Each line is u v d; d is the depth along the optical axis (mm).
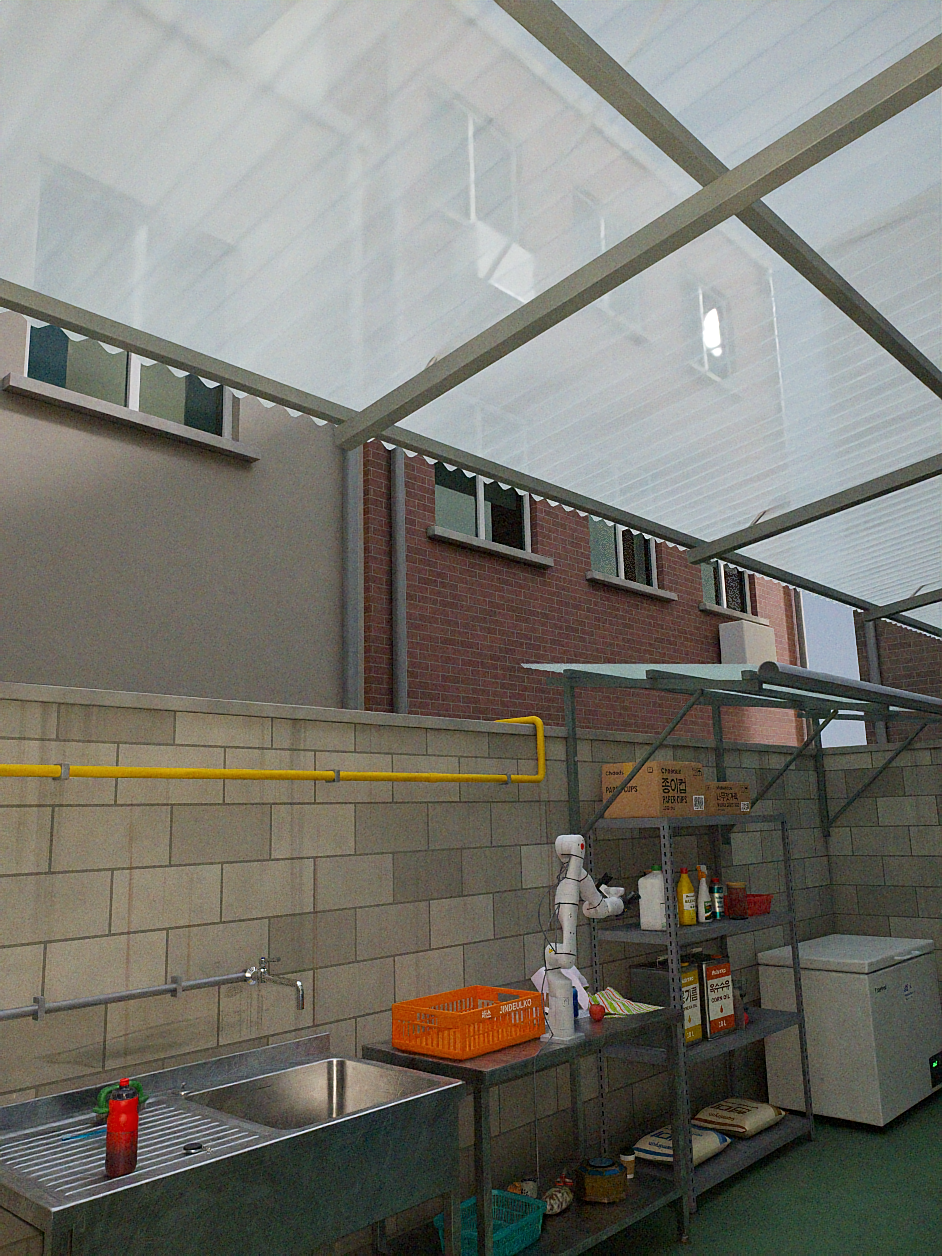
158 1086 3034
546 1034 3668
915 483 2612
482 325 1819
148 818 3175
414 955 3926
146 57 1176
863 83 1362
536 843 4591
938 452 2659
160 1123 2743
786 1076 5556
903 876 6560
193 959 3215
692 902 4867
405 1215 3695
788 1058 5561
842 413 2327
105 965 2997
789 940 6302
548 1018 3651
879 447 2572
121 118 1268
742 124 1409
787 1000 5608
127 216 1419
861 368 2147
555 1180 4069
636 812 4778
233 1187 2444
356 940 3723
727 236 1645
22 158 1311
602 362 1975
